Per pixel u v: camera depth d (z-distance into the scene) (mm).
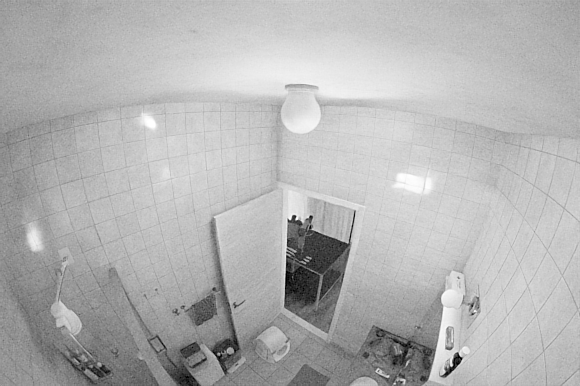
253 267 2129
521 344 250
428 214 1367
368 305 1907
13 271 452
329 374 1997
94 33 122
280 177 2242
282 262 2699
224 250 1716
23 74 104
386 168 1509
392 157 1456
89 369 830
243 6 149
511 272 519
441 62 226
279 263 2584
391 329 1776
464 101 448
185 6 133
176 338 1617
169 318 1530
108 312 1054
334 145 1747
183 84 571
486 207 1055
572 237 193
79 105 529
